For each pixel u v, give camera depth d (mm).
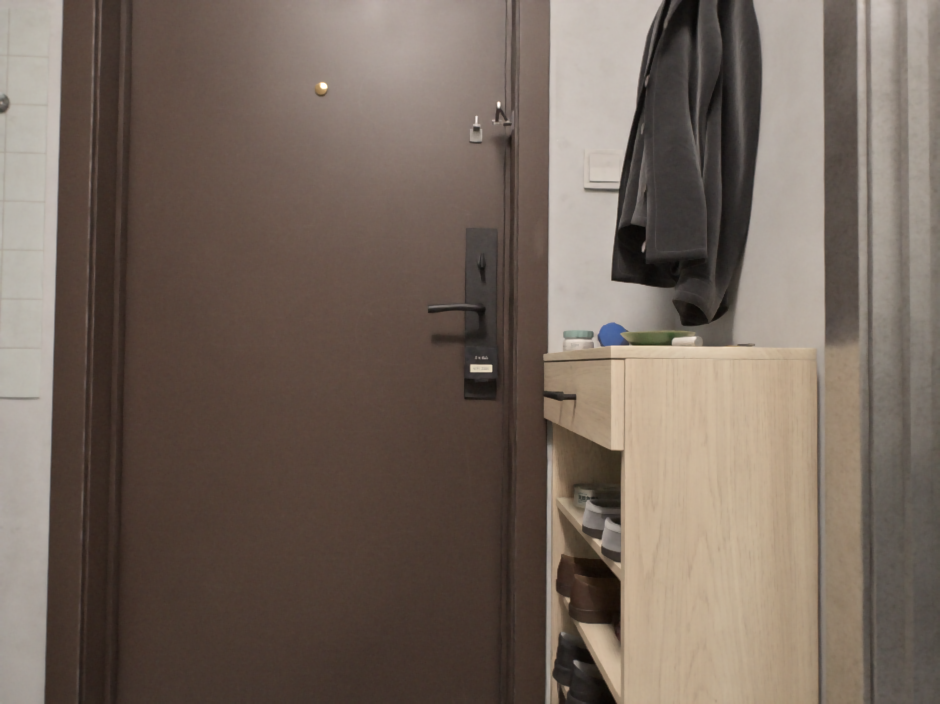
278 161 1334
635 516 754
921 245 685
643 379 759
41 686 1185
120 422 1291
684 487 758
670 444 759
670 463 758
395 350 1338
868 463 694
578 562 1172
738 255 976
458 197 1354
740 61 957
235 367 1318
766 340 919
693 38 1010
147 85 1322
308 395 1325
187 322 1314
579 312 1263
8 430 1193
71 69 1204
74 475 1186
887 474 689
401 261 1344
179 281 1316
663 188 933
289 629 1311
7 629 1184
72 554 1182
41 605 1189
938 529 690
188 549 1303
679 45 978
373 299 1338
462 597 1334
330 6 1348
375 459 1330
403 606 1326
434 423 1339
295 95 1339
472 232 1348
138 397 1305
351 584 1321
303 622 1313
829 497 748
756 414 766
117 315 1278
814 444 769
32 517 1192
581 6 1279
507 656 1296
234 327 1320
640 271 1088
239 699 1302
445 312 1346
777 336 889
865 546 691
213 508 1308
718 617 757
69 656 1177
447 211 1352
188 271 1317
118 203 1284
